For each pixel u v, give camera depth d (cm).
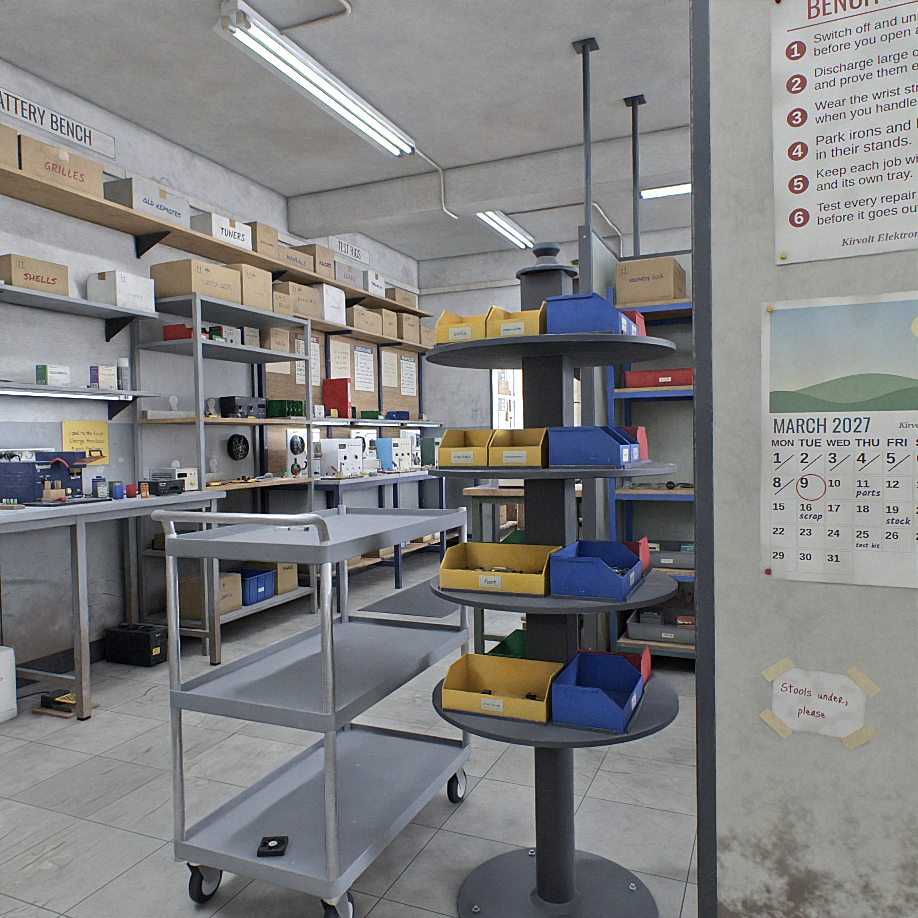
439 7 291.1
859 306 110.8
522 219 575.6
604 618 338.3
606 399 345.2
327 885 152.0
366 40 314.1
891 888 111.8
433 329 679.0
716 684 120.9
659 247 613.4
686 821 205.5
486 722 150.8
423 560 658.8
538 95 367.6
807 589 115.0
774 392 115.8
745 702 119.2
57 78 341.5
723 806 121.1
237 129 400.7
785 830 117.4
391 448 584.6
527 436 163.1
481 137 417.5
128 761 251.4
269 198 496.3
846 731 113.4
